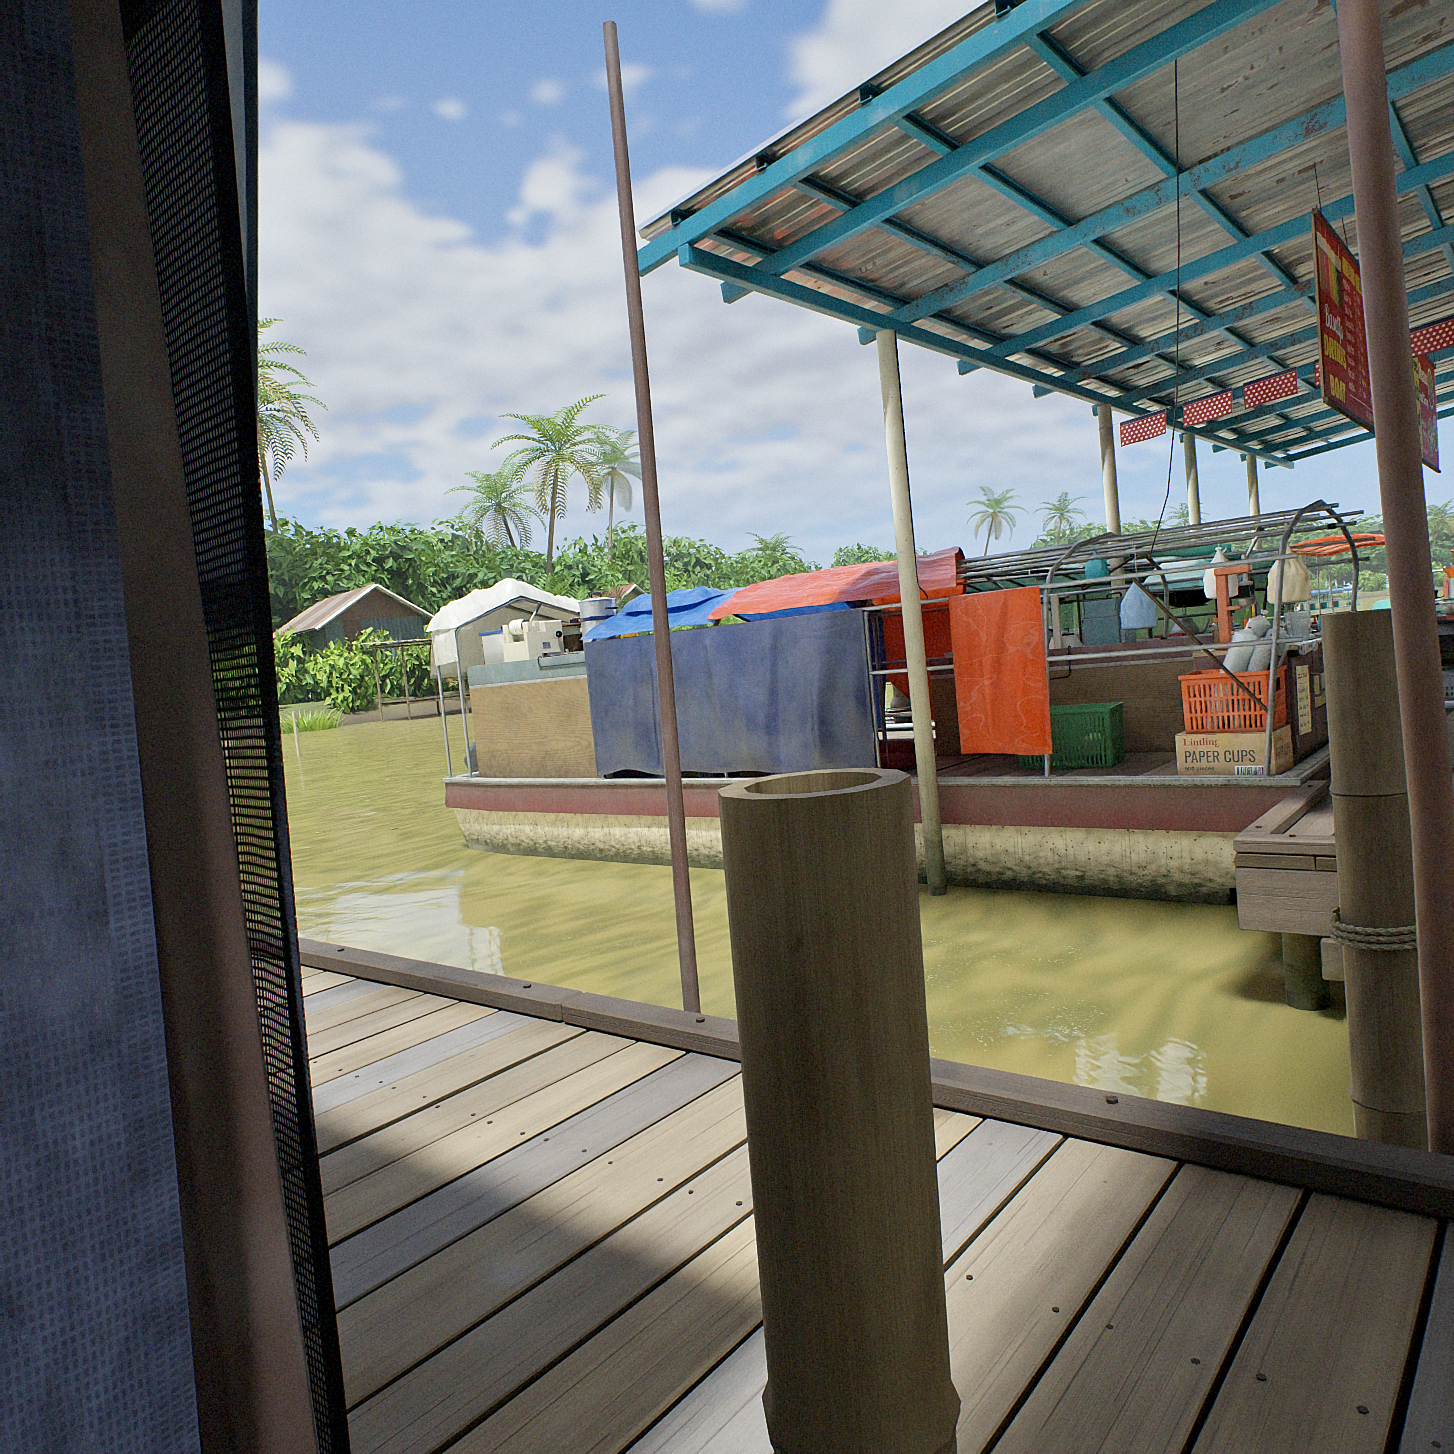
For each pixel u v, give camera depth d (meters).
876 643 7.250
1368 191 1.246
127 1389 0.488
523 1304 1.256
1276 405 8.721
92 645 0.487
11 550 0.464
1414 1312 1.087
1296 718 4.489
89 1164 0.478
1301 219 4.818
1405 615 1.273
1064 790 4.673
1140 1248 1.242
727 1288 1.249
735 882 0.537
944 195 4.061
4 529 0.462
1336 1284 1.143
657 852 6.419
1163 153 4.055
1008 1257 1.251
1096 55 3.360
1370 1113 1.653
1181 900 4.467
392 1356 1.183
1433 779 1.275
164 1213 0.503
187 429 0.620
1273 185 4.572
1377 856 1.599
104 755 0.489
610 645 6.407
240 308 0.561
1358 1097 1.672
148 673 0.524
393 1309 1.273
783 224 4.042
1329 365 4.388
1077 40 3.231
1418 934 1.316
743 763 5.819
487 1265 1.347
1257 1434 0.948
